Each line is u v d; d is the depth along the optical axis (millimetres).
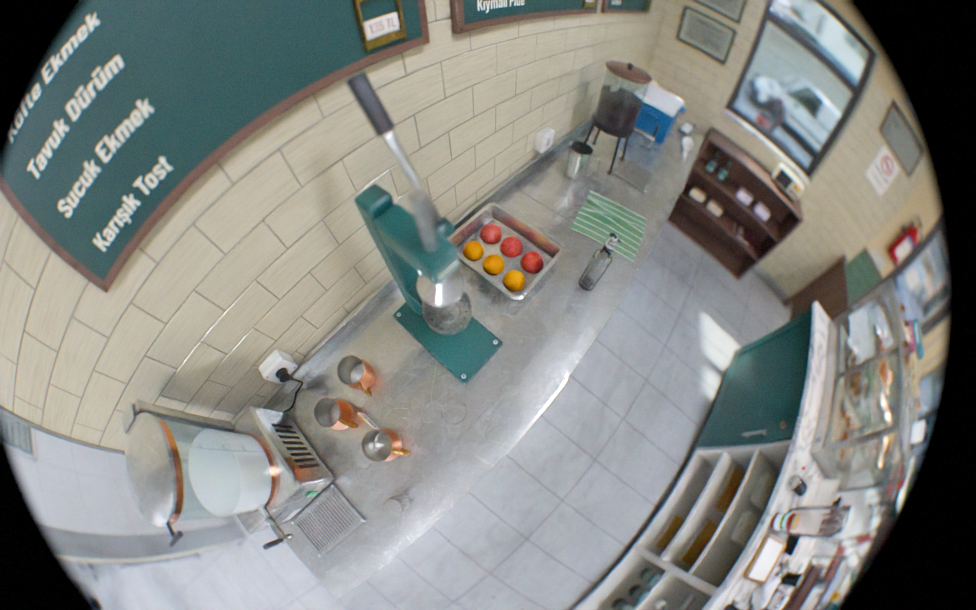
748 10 562
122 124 141
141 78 128
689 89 1398
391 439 663
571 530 1242
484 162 911
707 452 1162
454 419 759
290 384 783
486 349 828
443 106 620
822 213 997
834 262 1043
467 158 831
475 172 911
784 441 633
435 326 672
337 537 590
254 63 254
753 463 756
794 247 1384
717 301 1792
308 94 357
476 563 1192
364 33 334
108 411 269
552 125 1084
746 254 1855
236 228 421
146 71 128
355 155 539
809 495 397
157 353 372
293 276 606
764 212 1380
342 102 433
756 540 414
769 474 671
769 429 764
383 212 492
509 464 1452
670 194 1105
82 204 133
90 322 208
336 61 349
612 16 785
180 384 453
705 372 1567
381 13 330
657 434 1437
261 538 1200
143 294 305
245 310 538
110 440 275
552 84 873
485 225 1005
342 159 522
